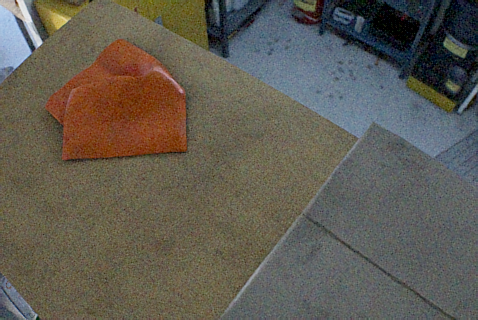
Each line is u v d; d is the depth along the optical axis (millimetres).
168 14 2412
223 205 700
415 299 367
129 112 764
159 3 2277
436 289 370
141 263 653
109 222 684
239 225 684
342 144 754
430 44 3133
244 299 370
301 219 405
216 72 828
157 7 2285
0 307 1510
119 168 730
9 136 762
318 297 370
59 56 856
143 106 767
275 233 678
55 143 754
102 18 908
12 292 1546
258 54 3231
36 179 719
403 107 3017
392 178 425
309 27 3378
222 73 827
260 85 813
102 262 652
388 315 361
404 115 2984
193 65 837
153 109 769
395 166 431
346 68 3177
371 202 413
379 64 3205
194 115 781
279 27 3372
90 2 942
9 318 1491
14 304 1514
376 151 440
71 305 617
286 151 747
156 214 692
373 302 367
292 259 387
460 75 2845
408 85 3083
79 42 874
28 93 811
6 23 3511
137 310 618
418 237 395
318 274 380
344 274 380
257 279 378
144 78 754
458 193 417
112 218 687
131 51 827
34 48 2938
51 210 691
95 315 611
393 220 404
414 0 2445
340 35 3323
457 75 2869
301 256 388
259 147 750
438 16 3064
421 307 363
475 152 2847
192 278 643
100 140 742
